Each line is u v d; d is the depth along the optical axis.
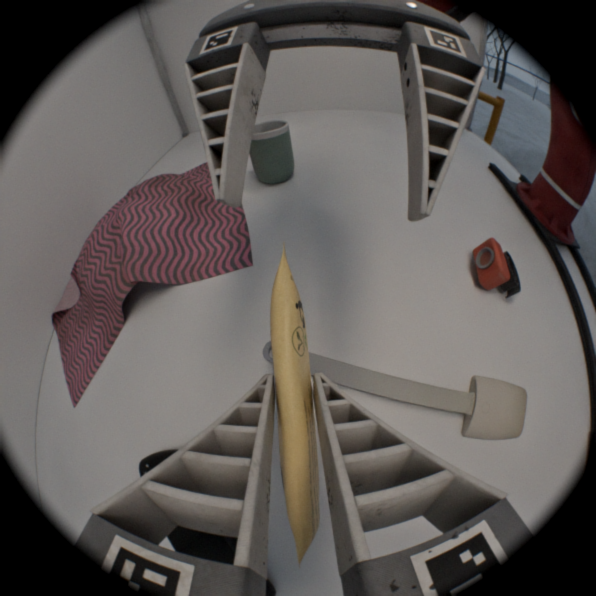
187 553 0.098
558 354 0.159
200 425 0.197
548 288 0.211
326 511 0.142
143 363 0.238
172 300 0.281
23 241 0.194
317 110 0.661
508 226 0.283
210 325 0.255
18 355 0.179
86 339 0.267
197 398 0.212
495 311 0.215
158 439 0.188
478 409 0.152
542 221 0.245
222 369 0.227
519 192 0.290
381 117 0.584
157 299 0.286
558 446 0.095
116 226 0.278
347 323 0.237
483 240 0.272
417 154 0.061
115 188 0.462
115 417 0.201
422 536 0.105
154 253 0.266
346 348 0.224
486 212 0.304
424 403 0.172
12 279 0.174
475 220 0.295
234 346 0.239
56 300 0.307
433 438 0.163
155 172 0.556
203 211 0.335
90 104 0.243
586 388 0.110
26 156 0.131
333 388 0.083
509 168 0.405
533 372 0.163
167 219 0.282
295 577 0.095
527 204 0.270
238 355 0.233
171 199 0.304
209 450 0.054
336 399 0.081
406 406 0.185
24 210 0.179
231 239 0.321
